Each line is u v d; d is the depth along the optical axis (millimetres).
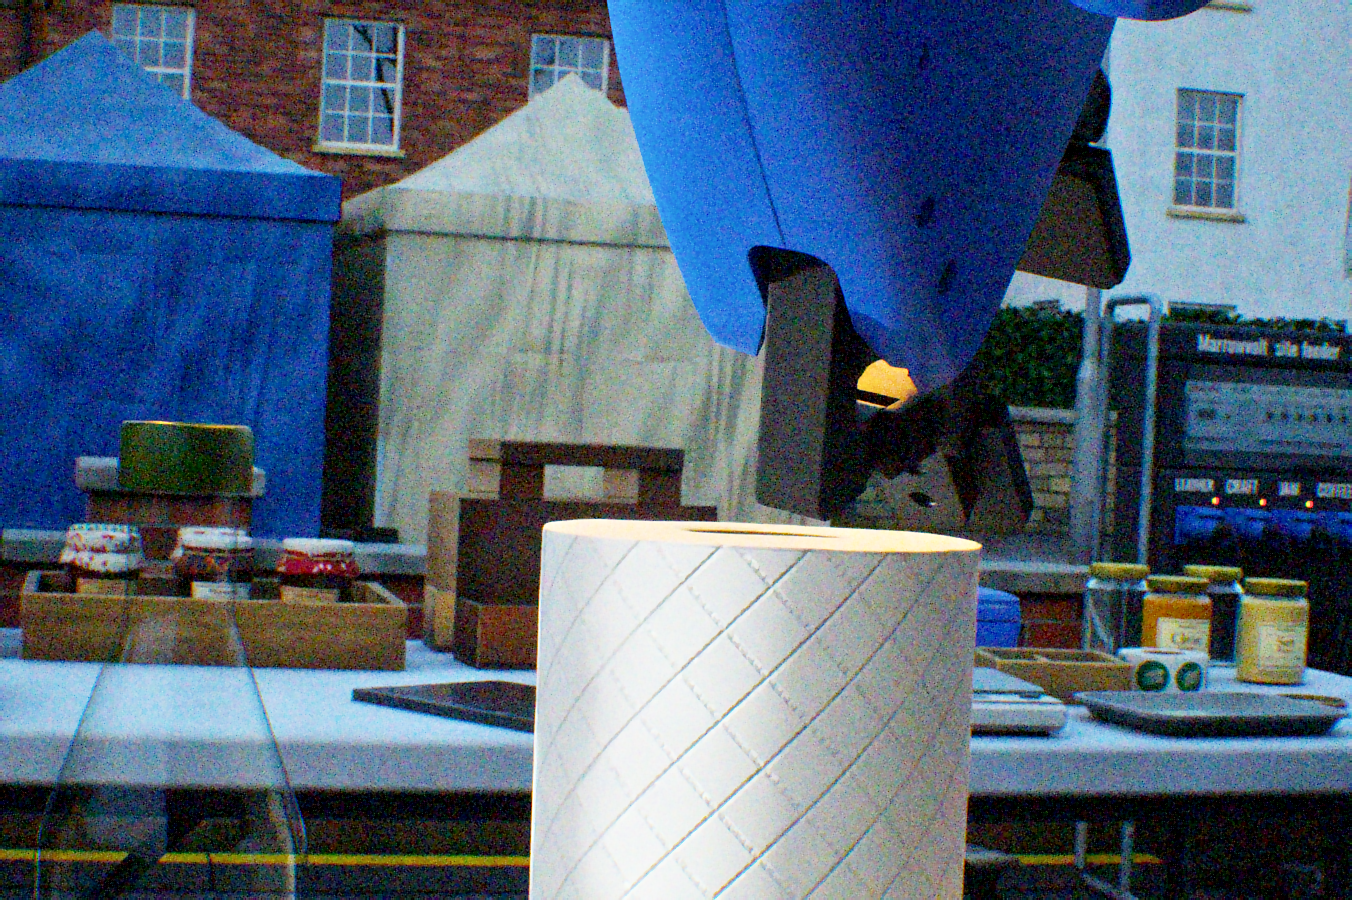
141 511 5113
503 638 2440
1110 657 2426
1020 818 2130
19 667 2246
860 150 369
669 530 633
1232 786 2111
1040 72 408
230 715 2003
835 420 412
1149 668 2460
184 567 2396
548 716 624
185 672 2282
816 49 355
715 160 381
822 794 592
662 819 594
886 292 394
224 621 2346
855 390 417
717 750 591
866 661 595
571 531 621
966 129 386
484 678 2363
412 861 5178
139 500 5111
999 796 2061
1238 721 2159
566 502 2551
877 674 597
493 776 1951
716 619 591
